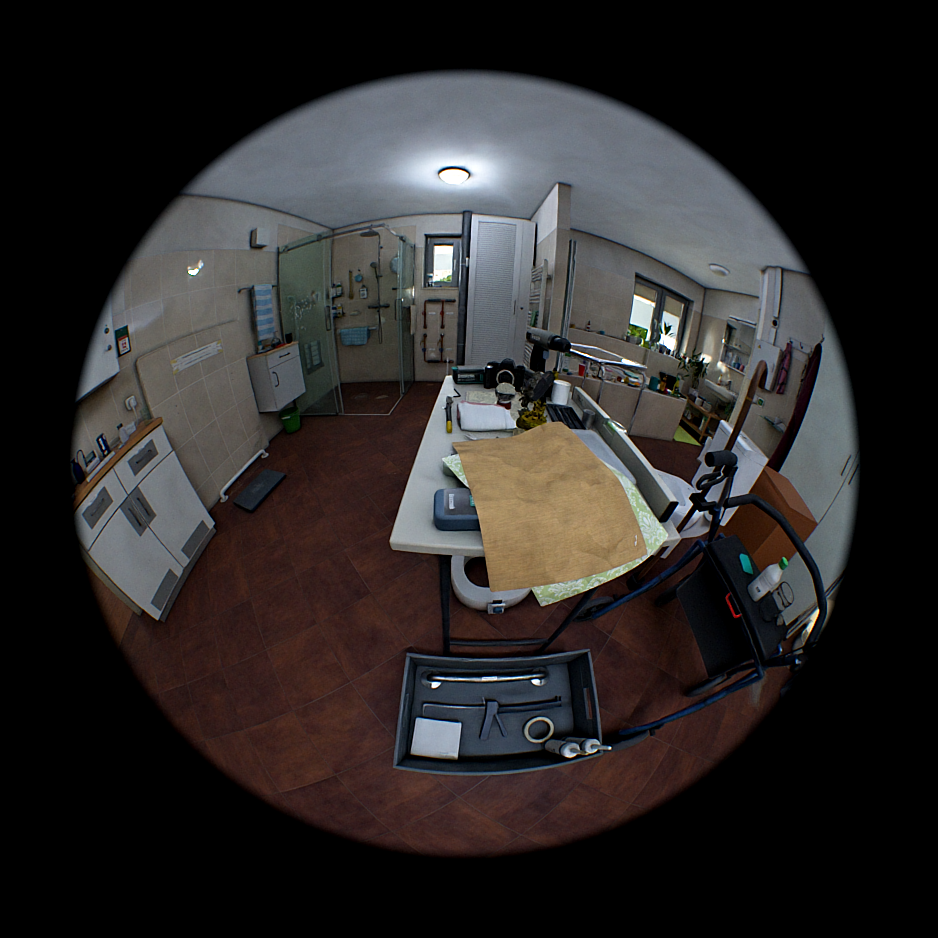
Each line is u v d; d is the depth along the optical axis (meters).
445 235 2.318
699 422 2.564
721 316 1.912
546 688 0.637
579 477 0.392
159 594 0.470
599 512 0.352
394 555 1.172
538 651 0.764
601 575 0.332
